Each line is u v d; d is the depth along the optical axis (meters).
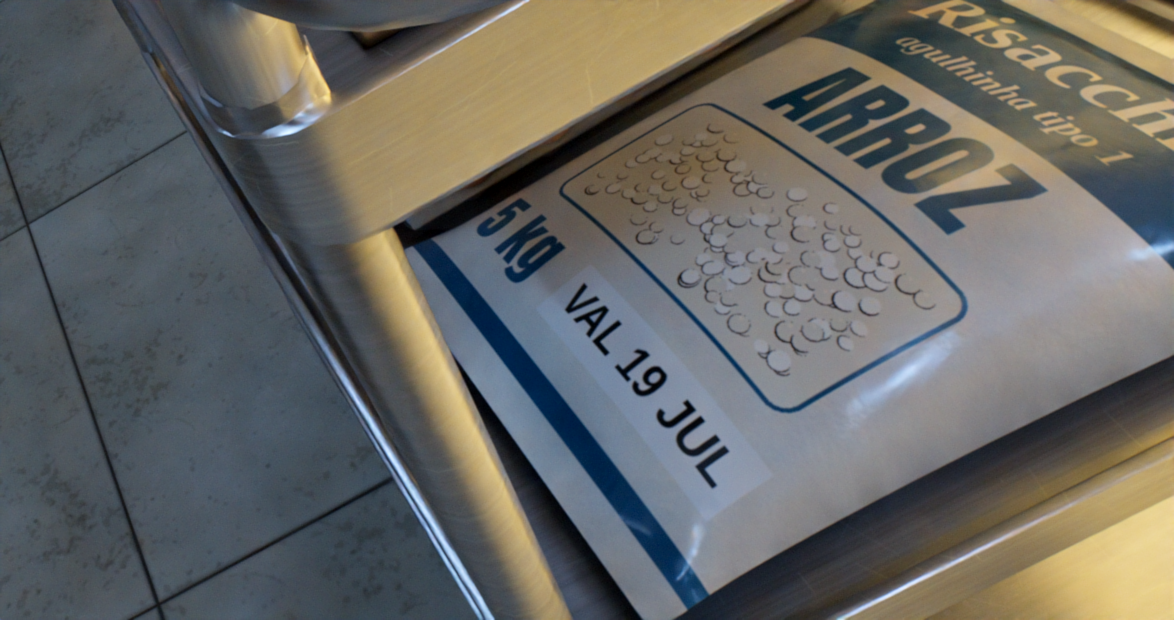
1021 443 0.447
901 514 0.450
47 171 1.732
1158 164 0.435
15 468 1.352
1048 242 0.429
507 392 0.531
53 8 2.067
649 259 0.500
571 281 0.521
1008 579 0.701
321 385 1.225
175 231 1.502
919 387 0.427
